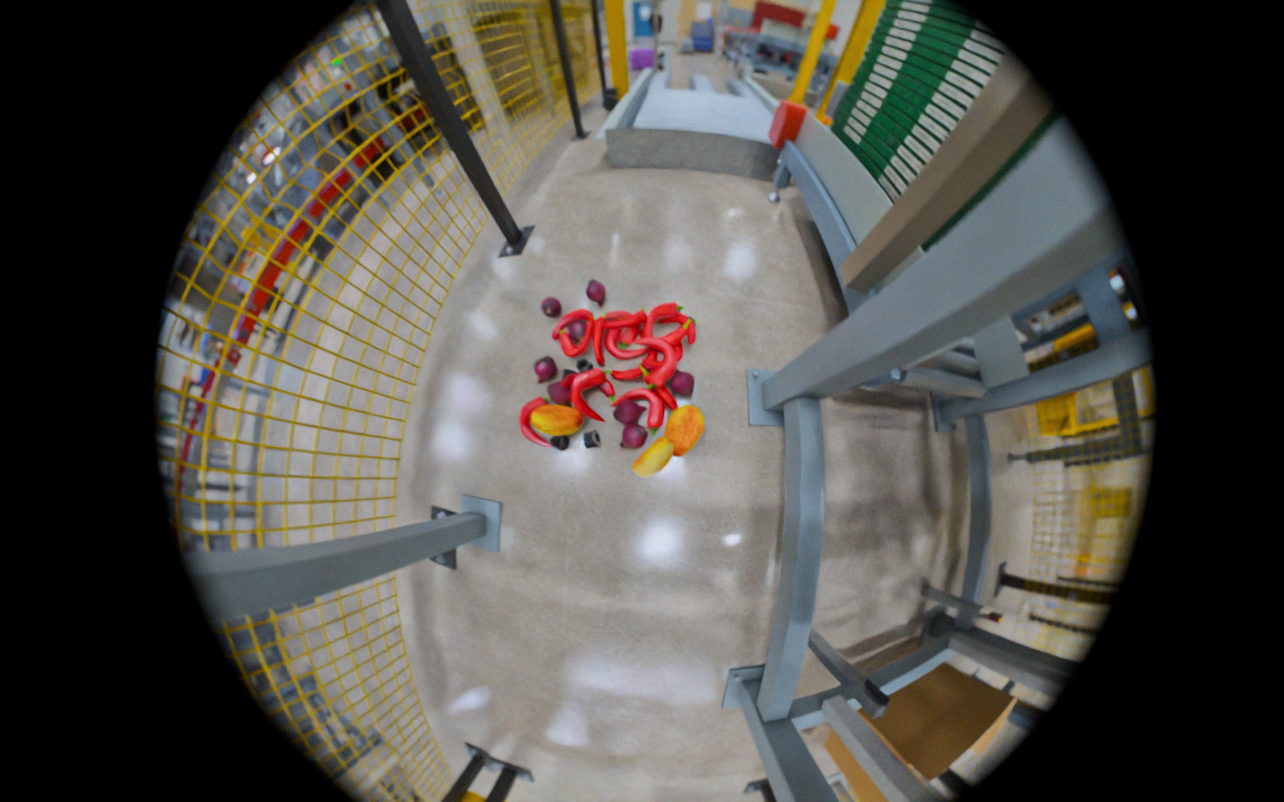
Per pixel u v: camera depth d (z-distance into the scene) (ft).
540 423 1.658
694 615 1.548
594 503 1.774
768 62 5.303
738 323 2.170
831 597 1.540
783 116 1.763
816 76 4.153
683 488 1.809
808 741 1.025
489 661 1.347
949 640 0.901
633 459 1.862
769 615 1.529
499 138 3.655
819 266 2.412
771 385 1.786
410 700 0.999
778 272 2.354
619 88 3.123
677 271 2.321
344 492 1.665
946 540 1.581
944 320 0.471
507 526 1.706
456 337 2.142
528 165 3.060
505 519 1.720
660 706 1.290
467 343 2.121
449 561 1.571
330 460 1.748
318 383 2.024
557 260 2.372
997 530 1.511
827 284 2.342
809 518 1.261
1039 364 1.212
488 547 1.618
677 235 2.467
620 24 1.686
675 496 1.794
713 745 1.115
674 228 2.499
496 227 2.583
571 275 2.311
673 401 1.728
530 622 1.496
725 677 1.371
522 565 1.628
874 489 1.778
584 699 1.295
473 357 2.080
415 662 1.215
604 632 1.501
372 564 0.653
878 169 1.084
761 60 5.290
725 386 2.014
